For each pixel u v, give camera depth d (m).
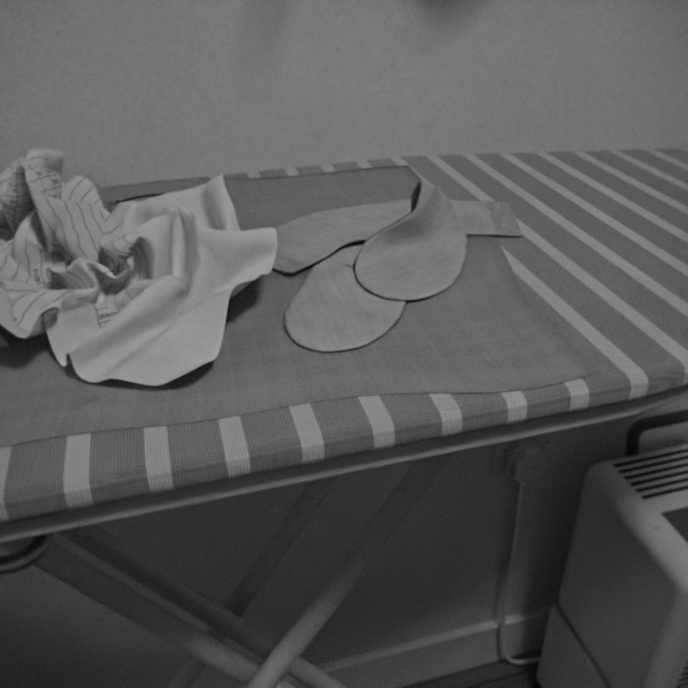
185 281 0.371
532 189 0.518
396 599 1.018
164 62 0.578
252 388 0.310
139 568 0.537
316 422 0.290
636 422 0.865
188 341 0.317
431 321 0.357
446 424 0.295
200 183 0.538
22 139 0.579
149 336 0.344
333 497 0.880
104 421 0.291
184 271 0.372
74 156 0.596
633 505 0.797
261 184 0.534
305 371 0.320
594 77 0.687
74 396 0.306
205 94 0.599
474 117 0.674
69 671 0.912
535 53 0.658
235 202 0.503
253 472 0.281
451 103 0.661
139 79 0.579
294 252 0.424
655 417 0.868
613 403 0.317
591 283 0.391
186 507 0.825
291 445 0.280
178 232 0.371
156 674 0.961
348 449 0.287
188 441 0.281
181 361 0.313
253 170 0.643
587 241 0.438
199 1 0.562
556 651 1.008
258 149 0.635
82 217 0.364
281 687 0.600
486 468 0.928
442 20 0.620
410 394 0.306
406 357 0.329
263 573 0.612
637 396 0.318
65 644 0.886
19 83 0.558
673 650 0.757
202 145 0.620
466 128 0.678
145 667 0.948
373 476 0.880
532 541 1.034
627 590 0.808
